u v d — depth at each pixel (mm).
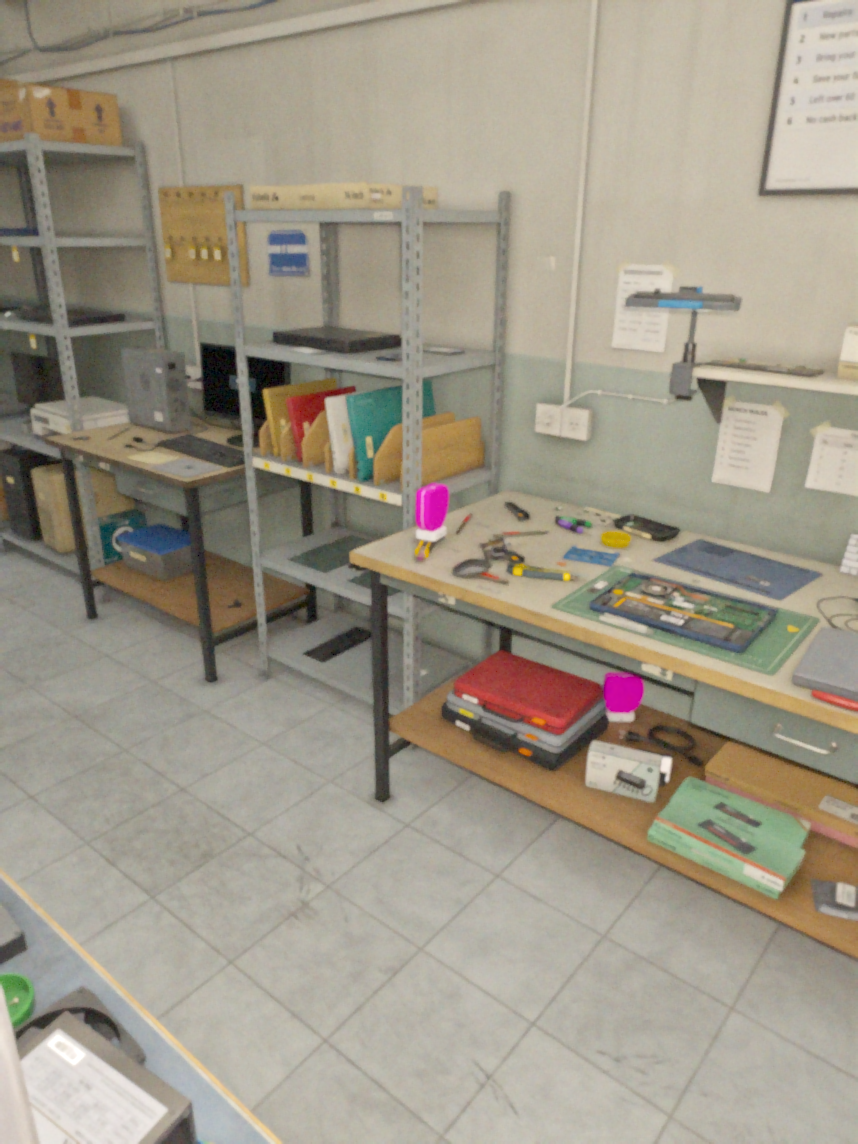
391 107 2464
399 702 2640
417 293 2102
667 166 2013
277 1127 1516
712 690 1592
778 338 1967
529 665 2338
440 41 2300
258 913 1986
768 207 1898
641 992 1789
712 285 2027
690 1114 1543
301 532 3313
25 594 3678
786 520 2079
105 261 3629
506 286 2393
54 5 3336
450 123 2355
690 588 1848
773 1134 1510
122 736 2667
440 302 2557
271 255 2962
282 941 1909
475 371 2549
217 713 2796
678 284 2079
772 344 1979
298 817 2309
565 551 2096
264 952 1880
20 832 2244
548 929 1947
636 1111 1548
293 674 3041
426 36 2323
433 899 2031
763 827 1880
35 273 3952
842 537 2006
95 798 2379
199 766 2522
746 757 2080
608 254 2172
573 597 1831
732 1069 1626
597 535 2206
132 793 2401
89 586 3403
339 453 2484
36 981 873
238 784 2443
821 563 2033
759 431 2055
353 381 2889
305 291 2910
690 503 2228
